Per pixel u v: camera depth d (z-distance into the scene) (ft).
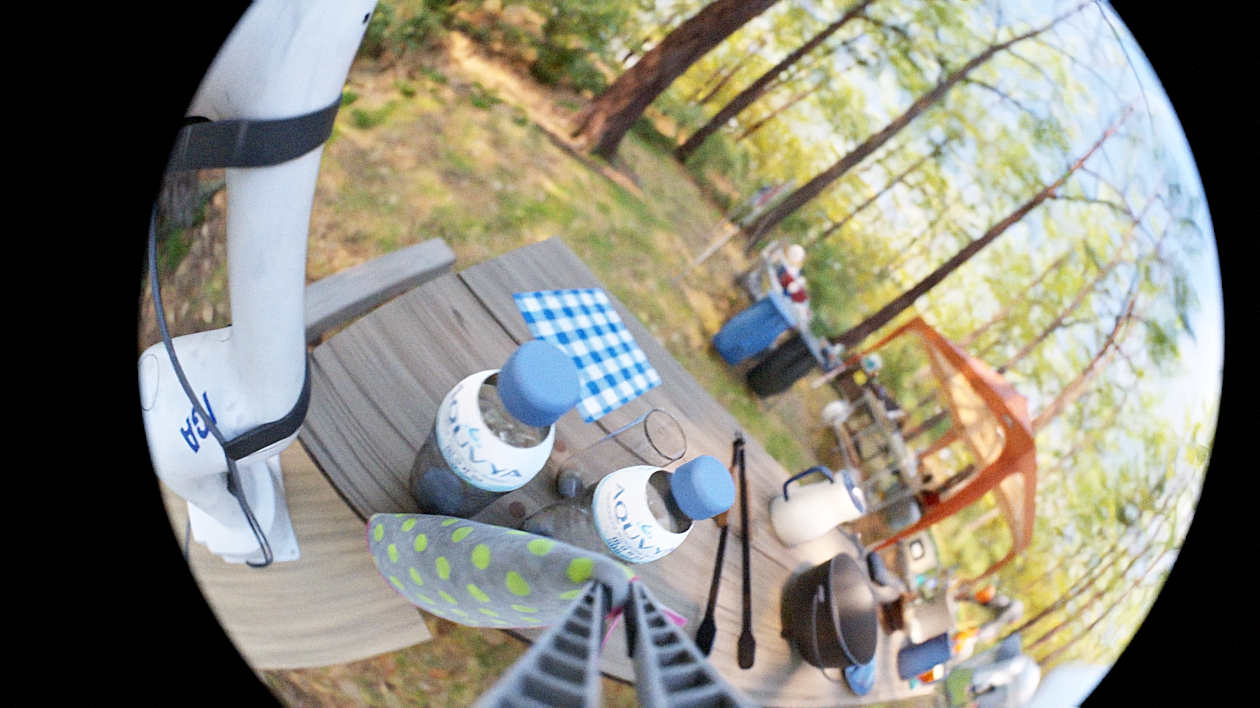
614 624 0.440
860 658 1.054
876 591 2.405
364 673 0.718
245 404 0.189
